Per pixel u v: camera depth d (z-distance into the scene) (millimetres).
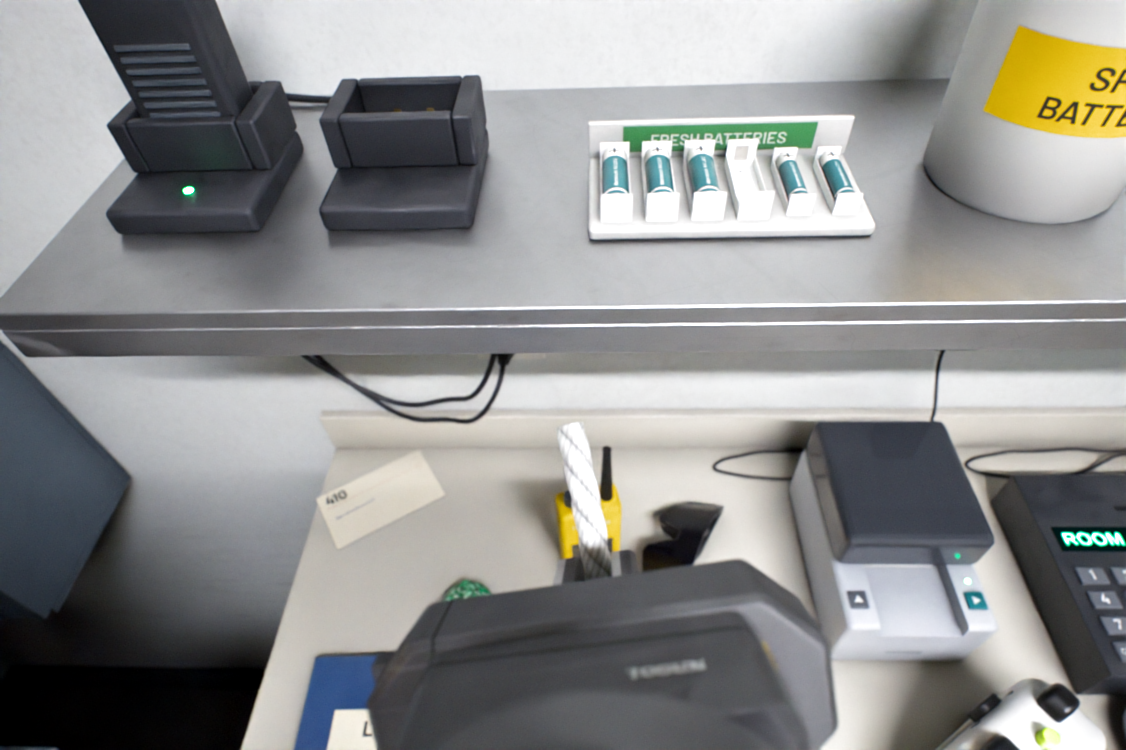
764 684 133
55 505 759
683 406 748
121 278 351
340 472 778
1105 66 289
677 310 322
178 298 338
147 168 387
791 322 327
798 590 663
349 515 738
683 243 352
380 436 779
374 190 368
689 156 372
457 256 352
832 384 714
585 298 327
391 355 697
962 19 439
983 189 352
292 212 386
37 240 595
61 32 460
